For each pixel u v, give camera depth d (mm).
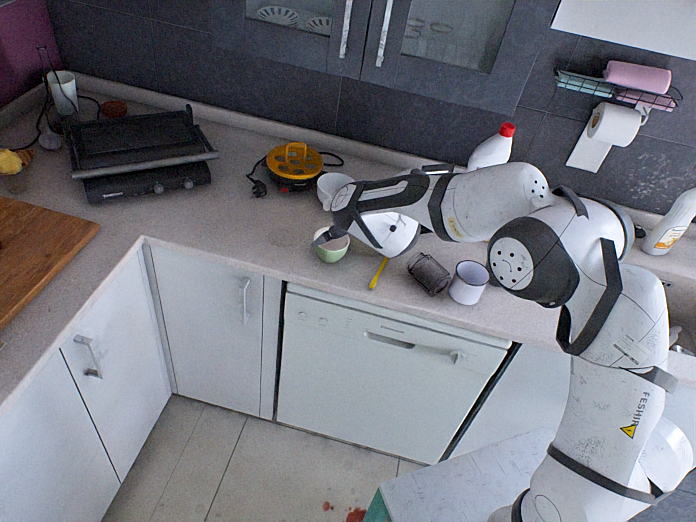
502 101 1136
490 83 1115
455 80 1128
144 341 1505
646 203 1573
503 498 993
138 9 1517
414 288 1277
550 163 1554
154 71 1646
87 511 1421
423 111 1533
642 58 1303
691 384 1198
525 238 602
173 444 1815
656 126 1410
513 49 1057
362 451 1894
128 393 1488
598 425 629
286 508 1714
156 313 1535
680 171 1481
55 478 1207
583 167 1532
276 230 1360
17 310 1056
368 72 1160
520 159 1568
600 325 594
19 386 956
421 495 975
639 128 1424
